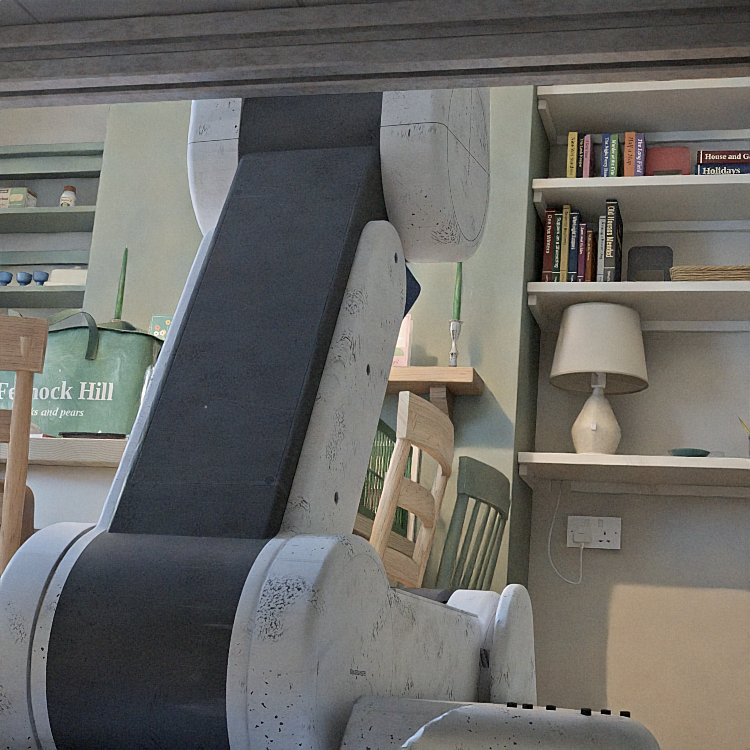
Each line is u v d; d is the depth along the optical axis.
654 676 3.580
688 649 3.574
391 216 0.953
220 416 0.817
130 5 0.733
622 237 3.855
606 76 0.695
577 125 3.925
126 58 0.740
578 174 3.816
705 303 3.597
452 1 0.697
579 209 3.817
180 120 3.971
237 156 0.970
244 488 0.777
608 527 3.673
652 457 3.423
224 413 0.817
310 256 0.885
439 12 0.697
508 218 3.628
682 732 3.527
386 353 0.915
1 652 0.736
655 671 3.582
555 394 3.836
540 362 3.870
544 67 0.699
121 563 0.747
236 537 0.757
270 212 0.922
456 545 2.820
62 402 2.834
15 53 0.770
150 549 0.754
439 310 3.615
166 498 0.787
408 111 0.933
